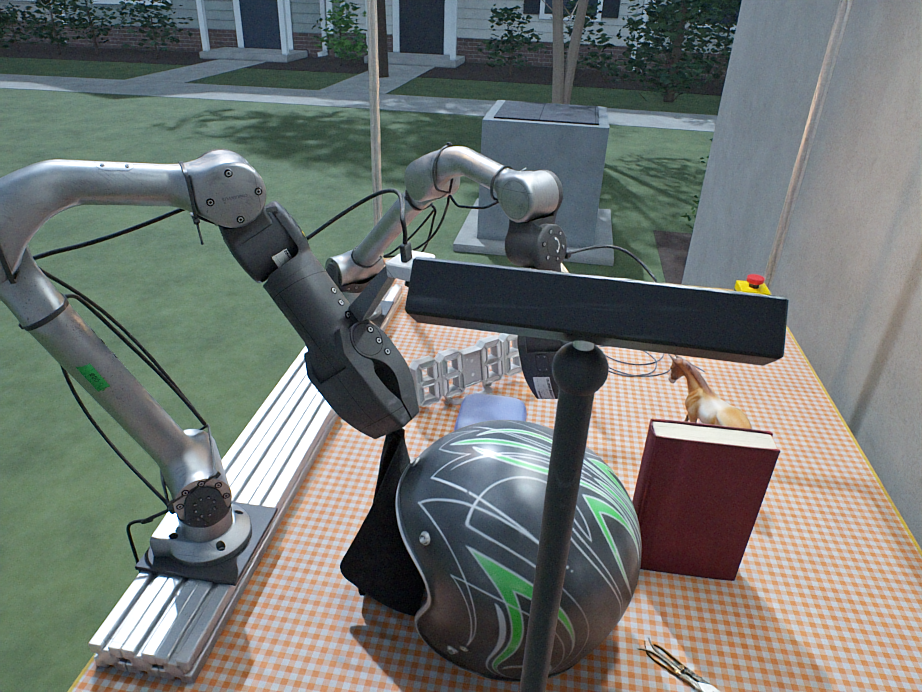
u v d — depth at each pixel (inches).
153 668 28.34
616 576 25.77
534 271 11.88
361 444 43.42
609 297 11.62
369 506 38.40
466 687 28.75
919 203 51.36
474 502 25.47
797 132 81.82
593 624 25.86
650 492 32.25
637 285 11.58
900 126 55.72
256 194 25.46
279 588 33.07
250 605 32.12
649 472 31.69
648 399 49.14
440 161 40.39
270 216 26.79
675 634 31.41
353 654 29.99
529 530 24.81
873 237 58.53
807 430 46.28
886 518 38.72
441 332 57.32
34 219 22.53
